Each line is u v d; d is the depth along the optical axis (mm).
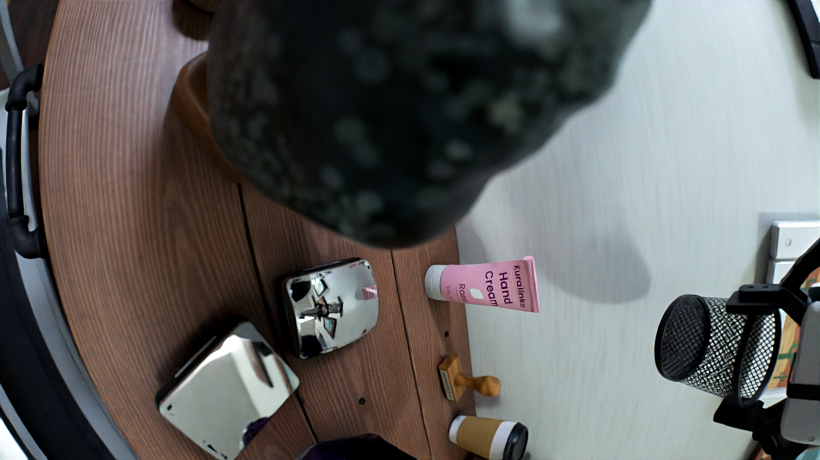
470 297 329
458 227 419
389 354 306
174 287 150
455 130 72
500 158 81
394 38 57
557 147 320
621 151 278
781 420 72
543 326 374
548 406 389
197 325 160
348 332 225
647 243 280
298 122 80
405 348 327
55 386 252
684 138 232
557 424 385
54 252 87
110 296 115
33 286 281
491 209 385
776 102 148
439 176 84
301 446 210
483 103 65
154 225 141
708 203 228
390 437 299
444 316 391
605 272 315
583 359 347
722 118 198
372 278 255
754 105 169
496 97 62
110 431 369
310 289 204
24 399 170
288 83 73
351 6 55
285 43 67
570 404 368
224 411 138
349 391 259
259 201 203
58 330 322
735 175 202
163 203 146
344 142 77
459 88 62
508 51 53
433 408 366
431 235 107
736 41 160
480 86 61
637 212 281
